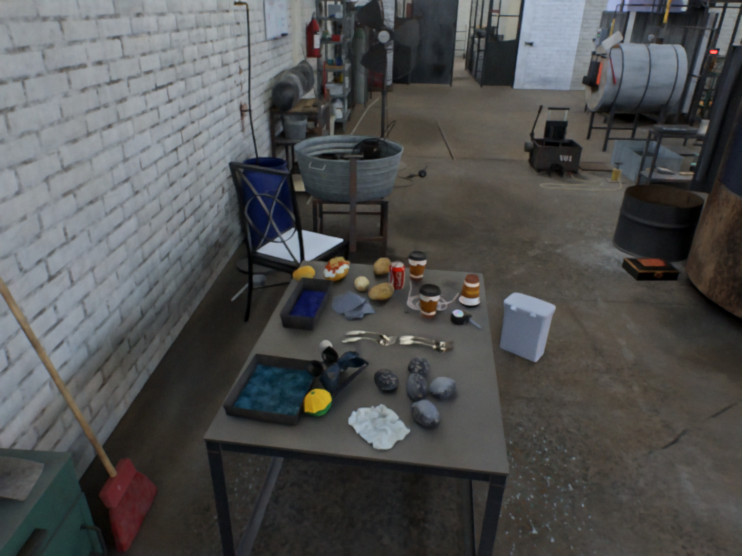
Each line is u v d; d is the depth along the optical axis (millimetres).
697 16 8307
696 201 4261
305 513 2071
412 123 8850
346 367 1706
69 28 1989
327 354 1715
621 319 3399
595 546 1965
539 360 2991
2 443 1742
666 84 6859
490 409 1584
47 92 1882
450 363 1784
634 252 4248
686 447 2416
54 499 1318
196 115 3274
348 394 1634
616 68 6844
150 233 2726
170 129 2909
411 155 6983
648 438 2463
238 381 1621
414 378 1606
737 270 3200
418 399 1583
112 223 2354
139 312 2646
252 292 3632
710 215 3458
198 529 2000
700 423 2558
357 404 1594
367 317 2036
